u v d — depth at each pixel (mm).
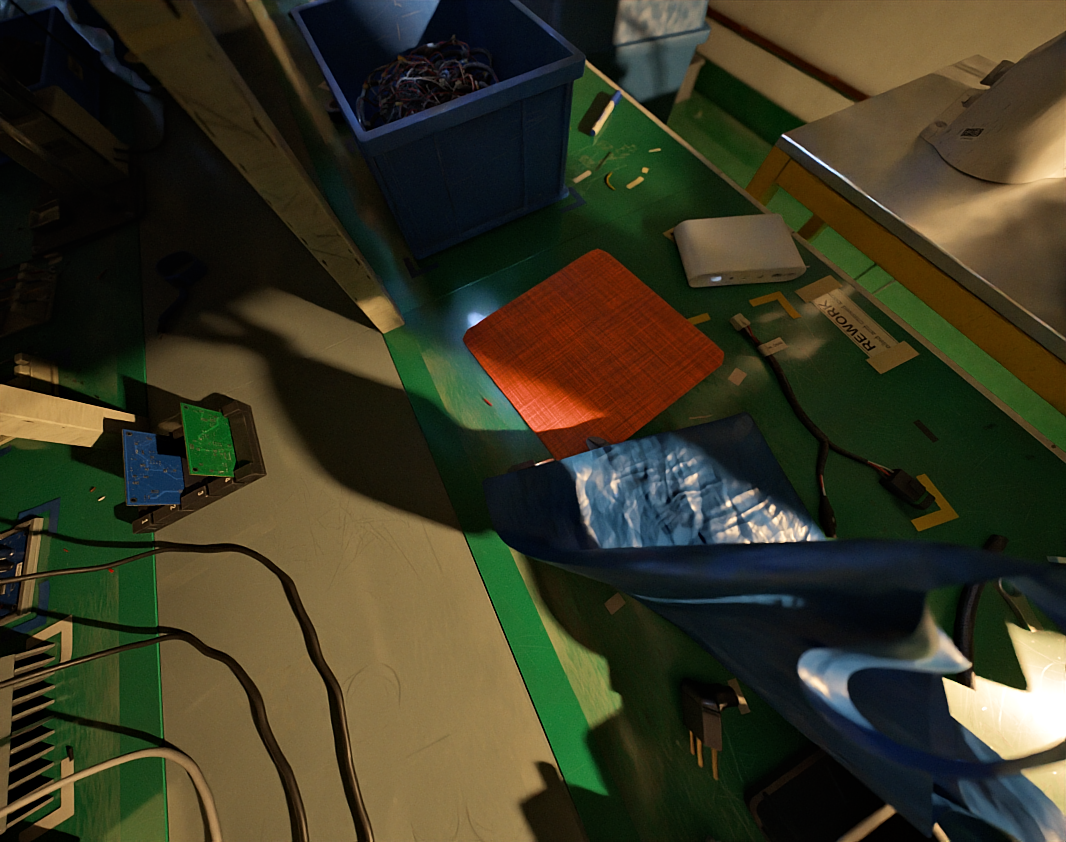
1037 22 948
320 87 678
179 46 169
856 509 316
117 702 298
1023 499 310
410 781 265
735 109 1754
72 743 289
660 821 246
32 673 257
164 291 491
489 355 406
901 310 1275
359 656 300
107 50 813
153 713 293
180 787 274
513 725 274
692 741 255
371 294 367
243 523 352
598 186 510
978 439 332
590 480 312
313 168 579
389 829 255
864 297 403
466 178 405
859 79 1310
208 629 316
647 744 263
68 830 267
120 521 362
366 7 458
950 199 399
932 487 318
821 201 458
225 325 458
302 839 252
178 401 416
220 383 422
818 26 1345
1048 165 384
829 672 182
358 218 520
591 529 313
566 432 362
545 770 262
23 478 389
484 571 318
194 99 186
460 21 514
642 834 244
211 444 347
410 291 457
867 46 1253
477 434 371
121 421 379
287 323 451
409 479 358
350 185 552
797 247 439
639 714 270
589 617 298
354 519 346
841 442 340
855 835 196
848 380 365
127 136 659
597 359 393
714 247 414
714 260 406
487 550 325
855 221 434
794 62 1448
